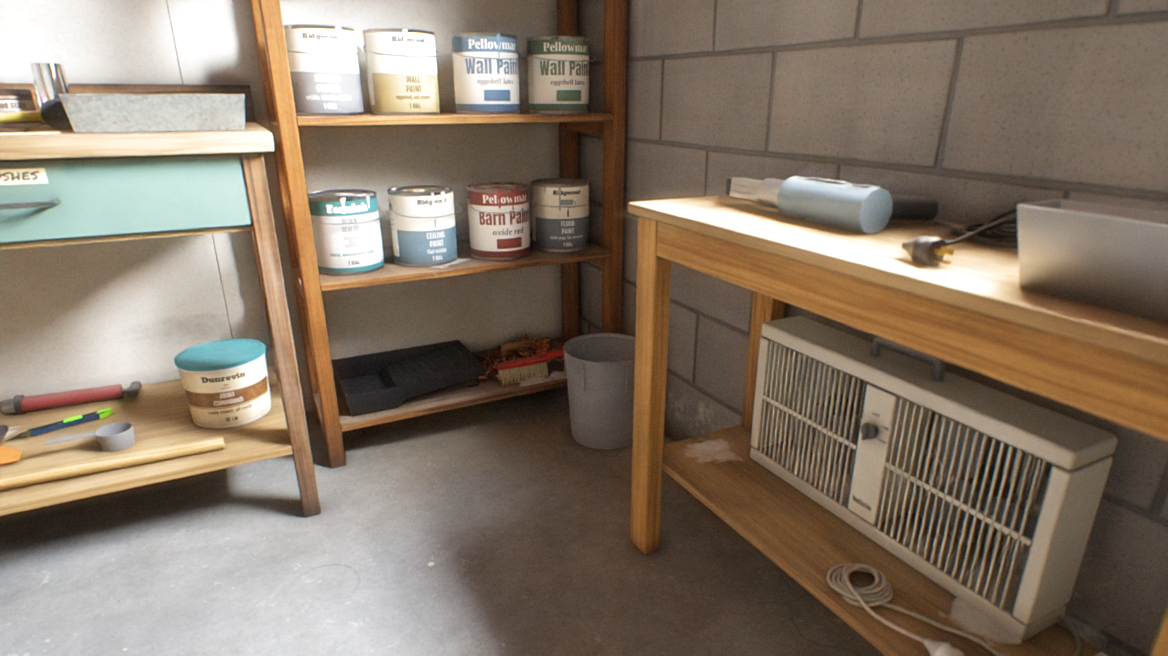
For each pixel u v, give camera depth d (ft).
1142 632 3.044
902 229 3.327
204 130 4.290
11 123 4.691
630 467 5.915
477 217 6.041
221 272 6.070
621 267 6.611
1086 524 2.986
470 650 3.958
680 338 5.985
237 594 4.396
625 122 6.217
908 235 3.183
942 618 3.220
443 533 5.015
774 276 3.154
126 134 3.913
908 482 3.490
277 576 4.562
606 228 6.531
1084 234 2.078
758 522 3.942
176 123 4.206
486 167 6.895
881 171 3.868
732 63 4.825
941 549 3.377
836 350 3.814
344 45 5.105
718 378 5.580
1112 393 1.970
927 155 3.601
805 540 3.783
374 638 4.043
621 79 6.000
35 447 4.942
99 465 4.561
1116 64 2.785
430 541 4.925
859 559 3.629
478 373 6.359
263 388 5.392
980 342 2.305
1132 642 3.088
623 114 6.114
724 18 4.818
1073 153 2.979
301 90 5.089
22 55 5.013
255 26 5.440
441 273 5.785
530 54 5.983
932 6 3.441
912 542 3.533
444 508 5.319
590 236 7.208
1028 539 2.971
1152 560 2.961
